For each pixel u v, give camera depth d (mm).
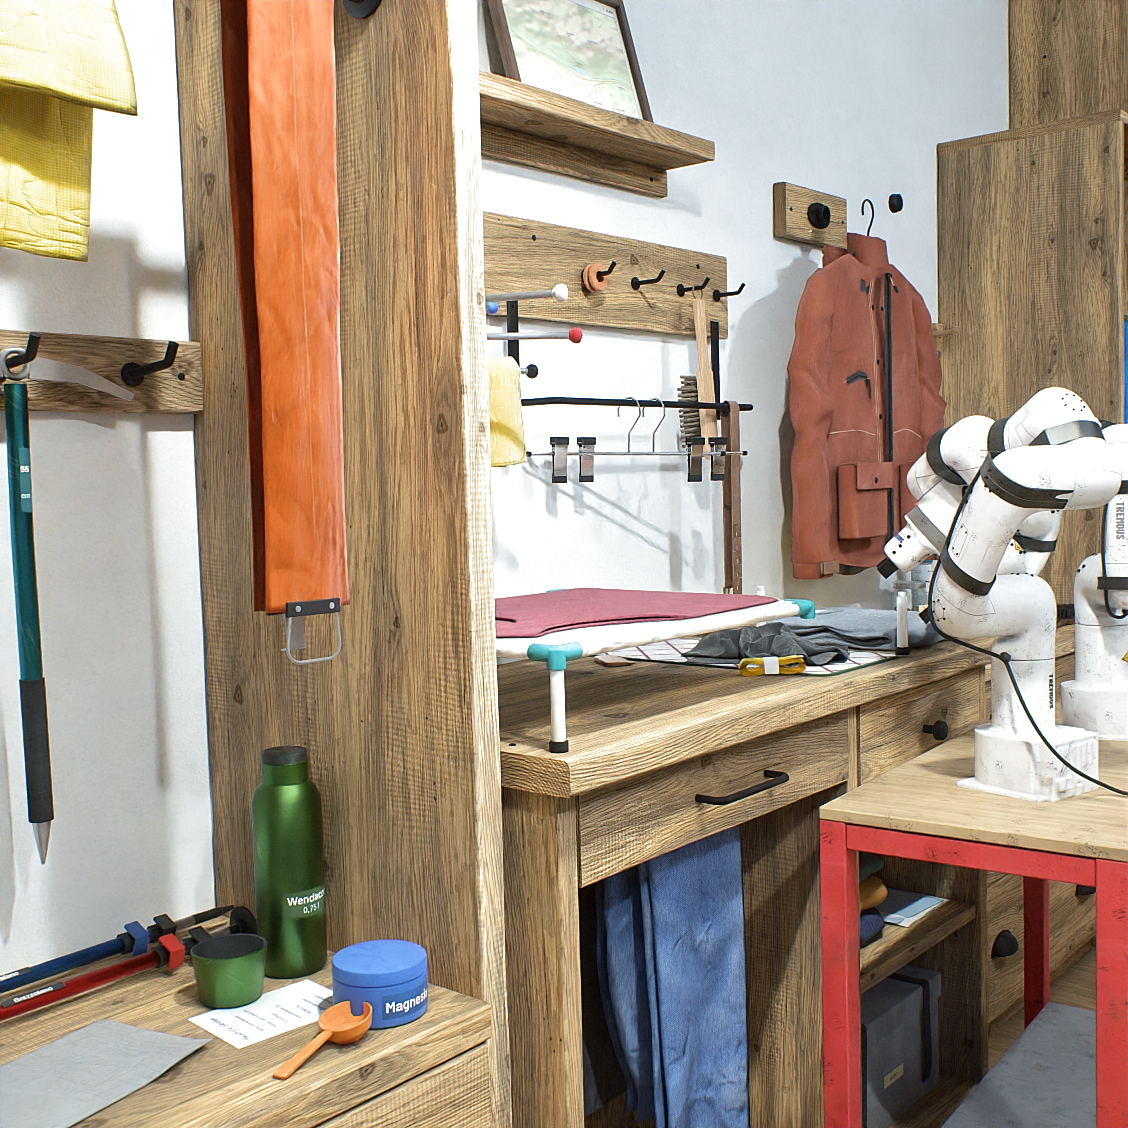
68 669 1584
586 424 2317
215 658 1710
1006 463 1586
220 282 1649
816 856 1990
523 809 1479
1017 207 3232
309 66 1358
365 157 1463
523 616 1714
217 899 1744
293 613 1355
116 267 1621
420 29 1395
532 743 1511
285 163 1338
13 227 1160
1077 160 3133
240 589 1665
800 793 1837
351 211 1484
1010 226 3246
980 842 1576
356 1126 1291
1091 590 2036
